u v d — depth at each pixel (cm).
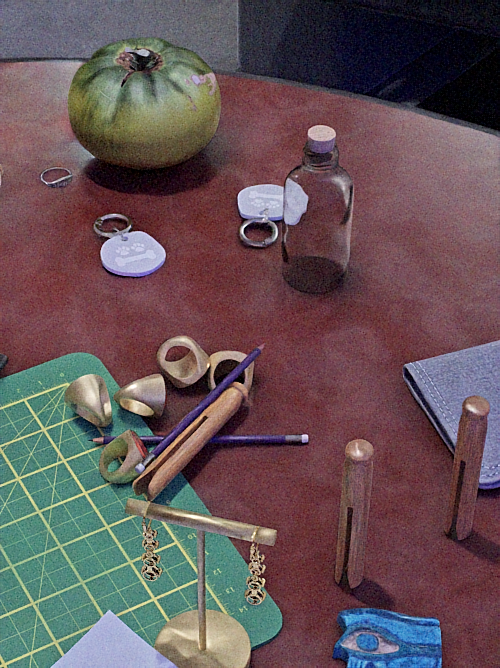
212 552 75.5
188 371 83.7
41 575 74.3
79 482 78.7
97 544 75.8
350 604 73.6
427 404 83.0
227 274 91.3
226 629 71.5
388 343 87.1
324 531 76.9
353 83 187.0
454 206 96.4
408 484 79.3
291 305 89.4
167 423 82.2
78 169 98.7
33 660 70.7
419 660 70.3
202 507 77.6
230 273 91.4
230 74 107.0
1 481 78.7
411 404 83.5
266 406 83.3
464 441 71.7
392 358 86.2
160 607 73.0
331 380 84.8
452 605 73.6
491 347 84.9
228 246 93.2
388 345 87.0
